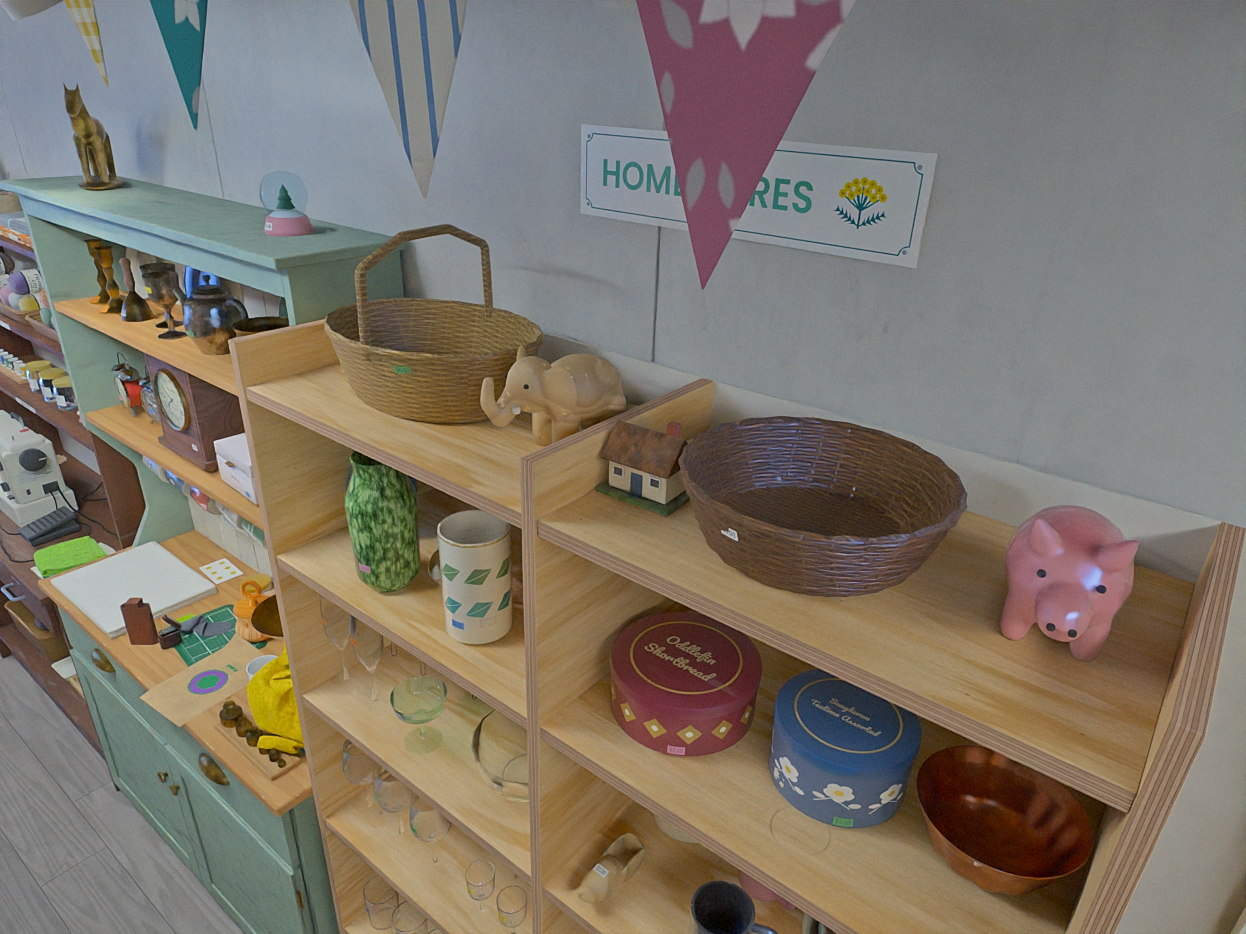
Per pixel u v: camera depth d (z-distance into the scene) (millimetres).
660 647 1047
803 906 827
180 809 2128
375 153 1430
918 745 889
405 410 1111
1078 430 863
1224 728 870
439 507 1525
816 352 1024
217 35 1612
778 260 1015
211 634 2049
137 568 2273
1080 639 692
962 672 684
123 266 1876
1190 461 808
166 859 2443
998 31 790
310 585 1309
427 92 415
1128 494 853
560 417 1003
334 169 1518
